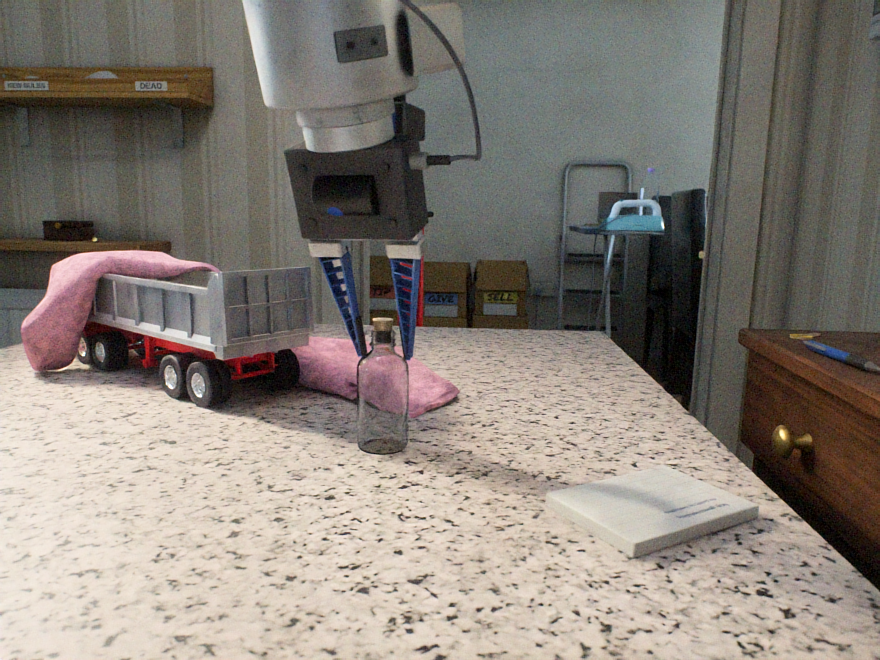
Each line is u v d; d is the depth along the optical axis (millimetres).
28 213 1656
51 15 1567
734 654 286
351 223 456
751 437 857
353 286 504
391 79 395
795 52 1438
